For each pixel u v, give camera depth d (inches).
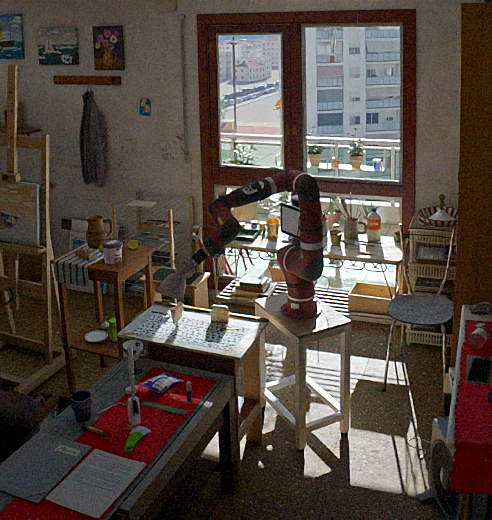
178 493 94.15
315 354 151.10
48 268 141.09
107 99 190.19
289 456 111.84
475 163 108.65
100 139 189.85
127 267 126.97
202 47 176.83
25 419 87.26
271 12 168.77
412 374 139.81
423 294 151.58
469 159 108.96
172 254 170.05
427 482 102.36
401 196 161.57
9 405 88.55
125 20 185.36
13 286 143.13
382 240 159.86
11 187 142.45
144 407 91.82
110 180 192.69
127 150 189.41
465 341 95.53
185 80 180.25
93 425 86.65
